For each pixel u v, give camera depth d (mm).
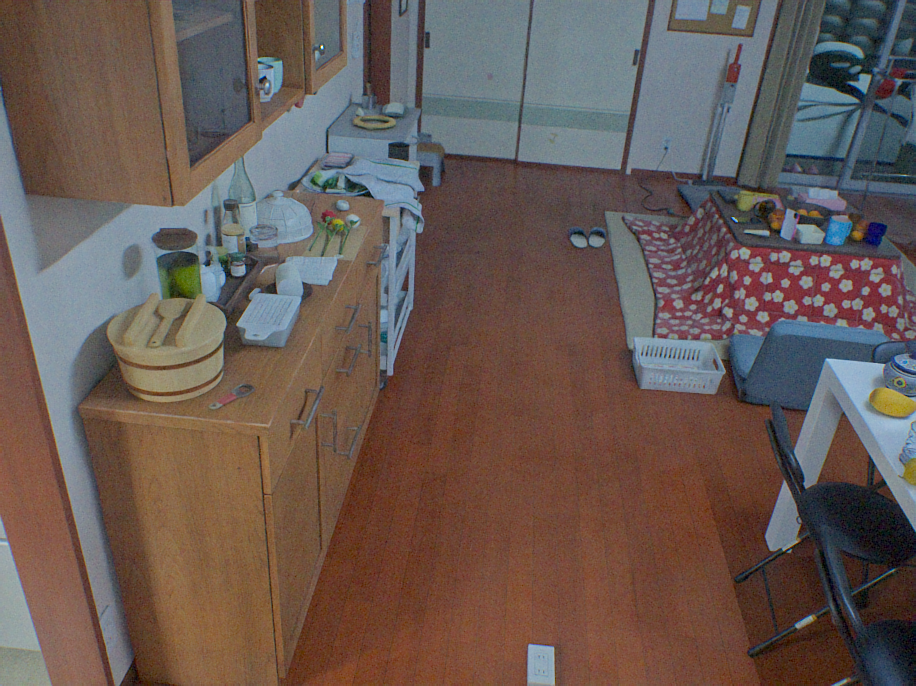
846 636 1524
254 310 1859
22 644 1979
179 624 1889
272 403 1626
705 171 5846
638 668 2136
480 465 2852
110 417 1583
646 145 5928
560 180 5801
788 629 2121
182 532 1736
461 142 6085
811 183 6070
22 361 1407
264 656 1920
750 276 3923
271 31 2039
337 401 2275
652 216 5218
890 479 1844
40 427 1479
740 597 2380
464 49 5746
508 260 4469
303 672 2060
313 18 2057
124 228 1739
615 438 3047
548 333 3749
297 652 2112
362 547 2462
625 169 6033
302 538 2029
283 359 1778
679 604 2341
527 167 6029
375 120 3641
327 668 2075
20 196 1359
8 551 1815
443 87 5893
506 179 5742
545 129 5945
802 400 3236
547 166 6074
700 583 2419
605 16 5521
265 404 1621
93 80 1257
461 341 3630
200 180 1415
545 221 5046
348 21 3725
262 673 1952
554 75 5746
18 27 1226
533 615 2271
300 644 2135
